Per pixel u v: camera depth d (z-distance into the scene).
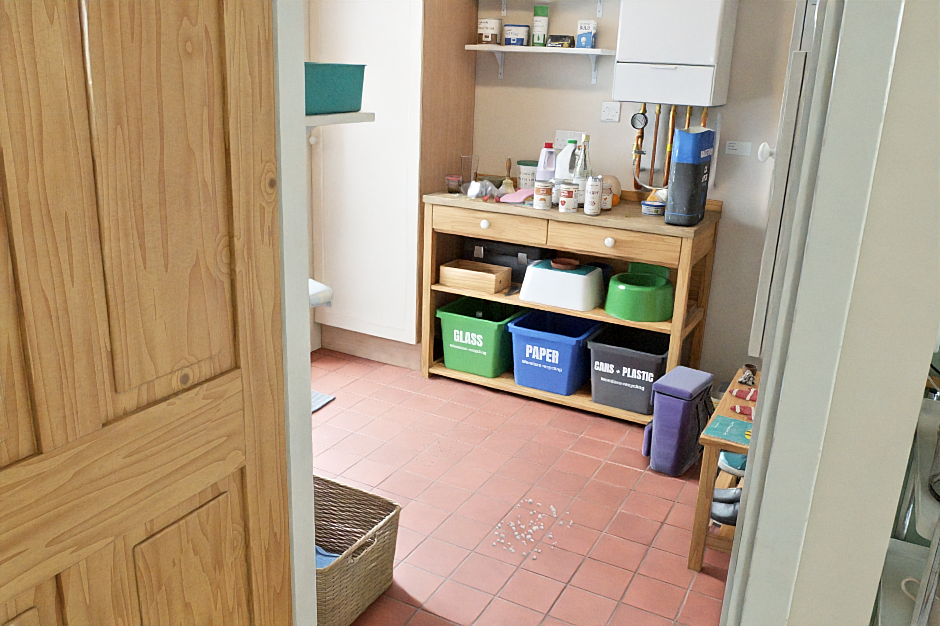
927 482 1.235
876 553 1.004
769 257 1.237
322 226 3.781
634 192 3.513
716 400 3.142
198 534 1.298
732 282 3.426
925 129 0.865
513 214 3.288
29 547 1.013
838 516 1.016
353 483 2.762
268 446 1.413
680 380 2.878
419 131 3.402
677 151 2.935
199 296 1.210
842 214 0.914
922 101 0.860
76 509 1.069
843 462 0.997
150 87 1.063
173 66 1.091
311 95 1.552
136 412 1.138
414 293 3.622
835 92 0.886
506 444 3.093
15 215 0.921
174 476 1.222
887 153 0.889
